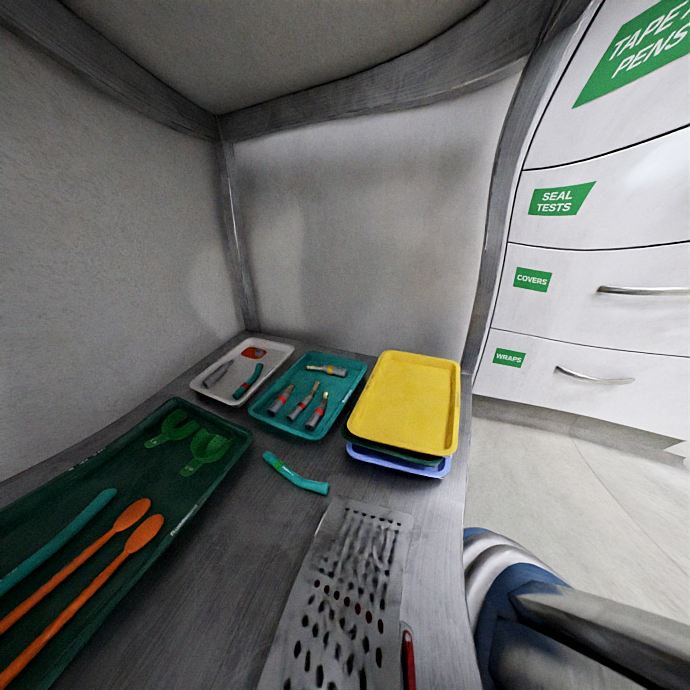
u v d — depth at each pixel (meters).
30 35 0.315
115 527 0.267
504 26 0.293
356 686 0.167
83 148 0.375
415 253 0.567
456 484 0.324
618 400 0.517
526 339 0.545
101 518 0.284
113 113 0.399
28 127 0.345
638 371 0.475
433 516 0.286
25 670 0.218
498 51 0.299
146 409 0.459
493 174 0.350
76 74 0.346
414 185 0.489
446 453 0.306
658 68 0.330
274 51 0.323
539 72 0.292
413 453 0.354
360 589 0.222
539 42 0.287
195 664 0.200
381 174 0.503
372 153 0.484
